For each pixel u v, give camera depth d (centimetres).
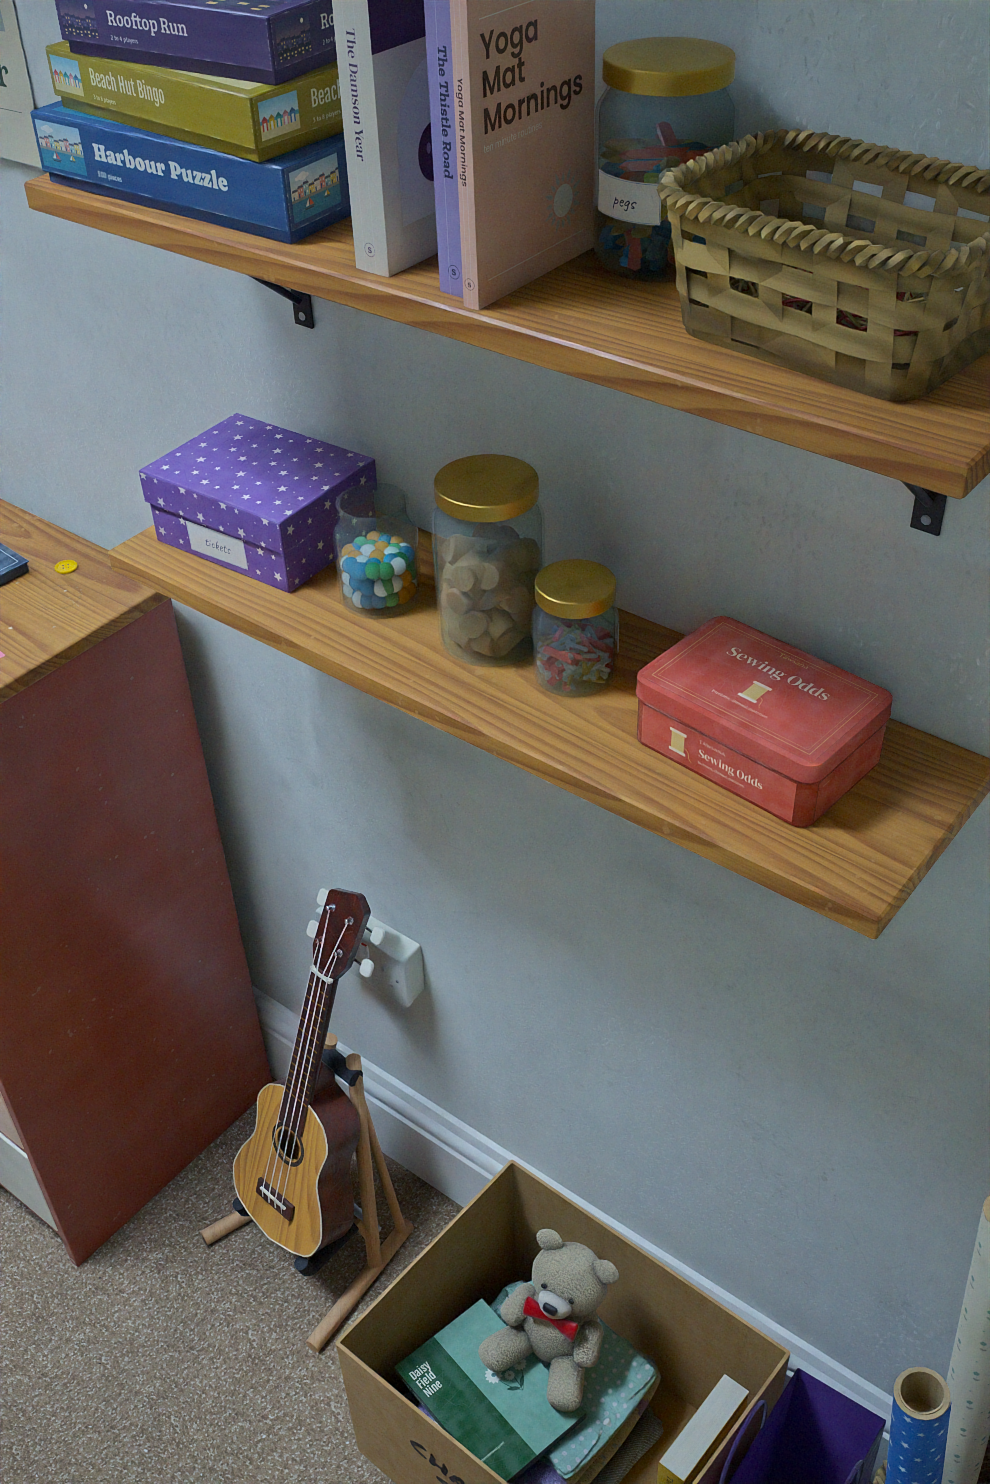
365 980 184.2
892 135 88.8
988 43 82.4
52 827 163.7
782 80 91.3
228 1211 205.9
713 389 82.7
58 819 164.0
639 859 142.3
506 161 88.0
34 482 177.5
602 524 121.7
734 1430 153.2
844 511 105.8
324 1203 183.9
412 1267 169.3
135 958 184.2
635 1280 174.3
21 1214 206.3
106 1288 197.2
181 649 169.5
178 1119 205.4
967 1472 135.4
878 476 102.4
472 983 175.0
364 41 86.8
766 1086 148.9
